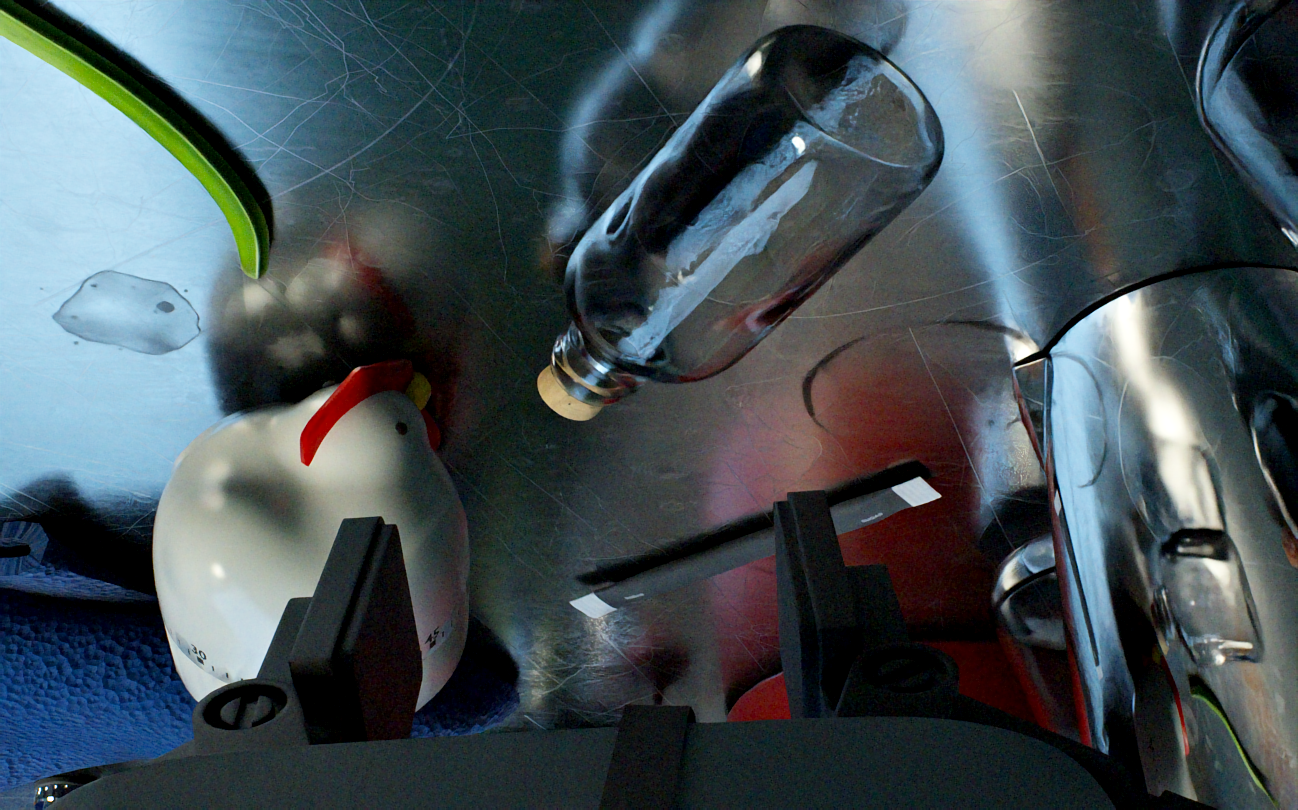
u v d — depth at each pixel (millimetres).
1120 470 292
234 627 305
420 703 344
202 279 307
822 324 325
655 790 127
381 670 192
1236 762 241
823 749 134
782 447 366
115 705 392
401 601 209
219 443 319
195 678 331
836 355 335
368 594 190
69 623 394
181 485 314
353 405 312
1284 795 233
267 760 138
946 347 334
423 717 432
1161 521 277
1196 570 266
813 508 201
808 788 129
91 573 390
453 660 349
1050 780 129
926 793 127
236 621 303
